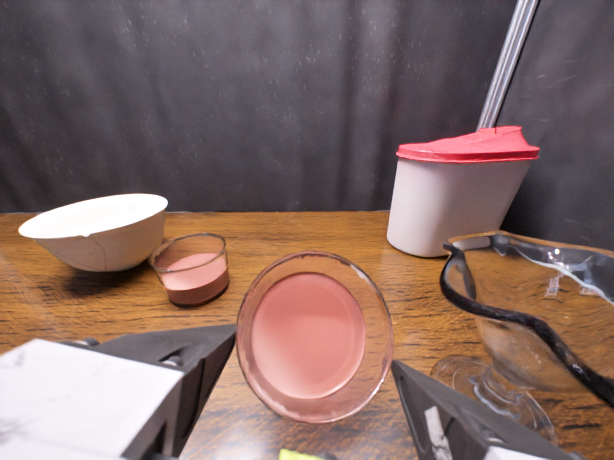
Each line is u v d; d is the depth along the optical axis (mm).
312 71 405
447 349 213
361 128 451
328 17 371
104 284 298
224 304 265
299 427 160
